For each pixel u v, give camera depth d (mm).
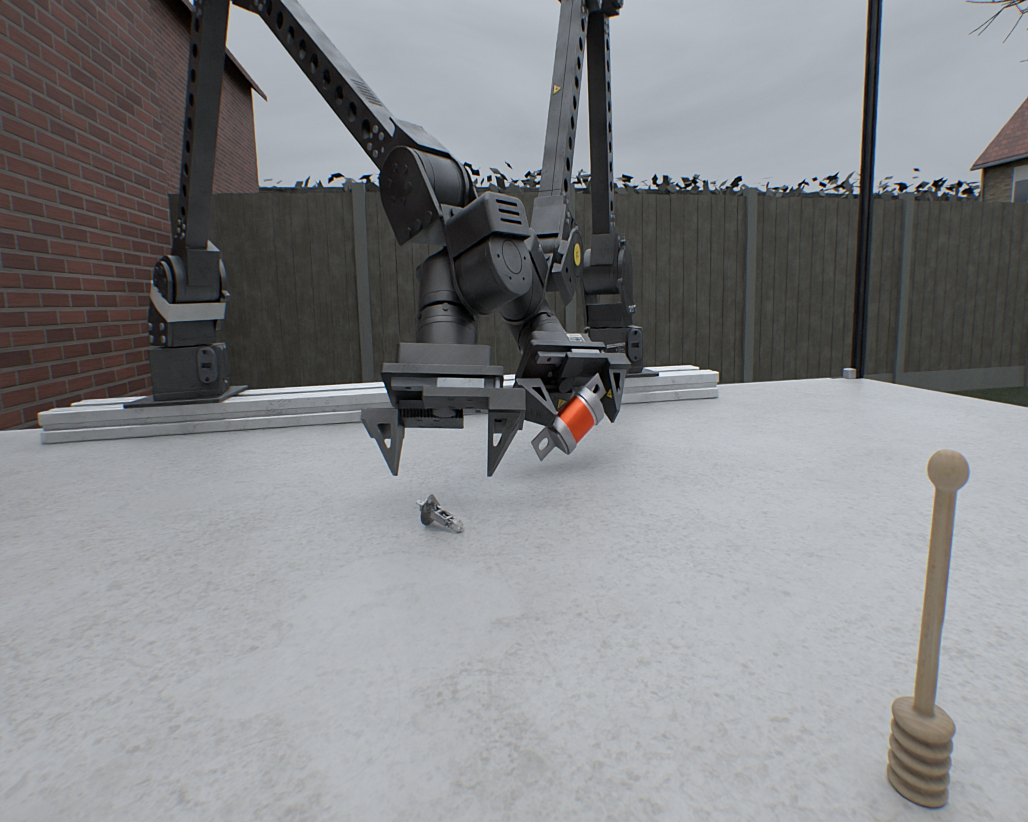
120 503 537
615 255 923
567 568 384
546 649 295
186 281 806
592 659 285
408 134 506
